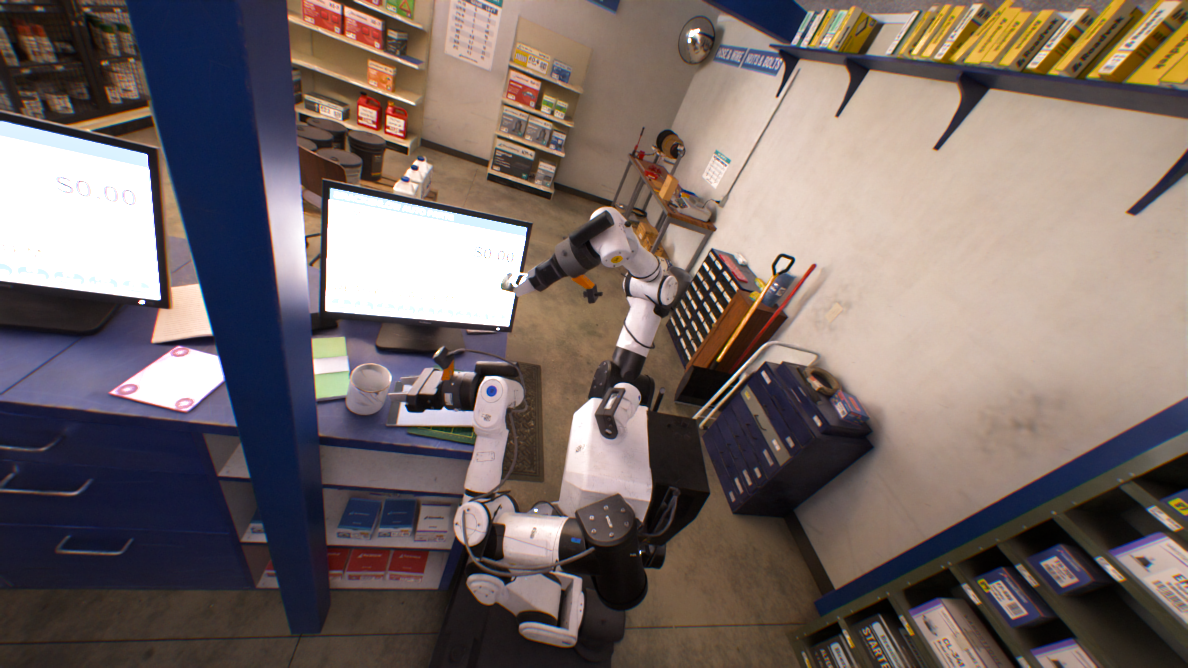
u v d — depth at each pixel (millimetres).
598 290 3927
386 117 4678
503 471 2041
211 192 444
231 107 397
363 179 3728
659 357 3381
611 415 739
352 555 1401
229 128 408
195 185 438
